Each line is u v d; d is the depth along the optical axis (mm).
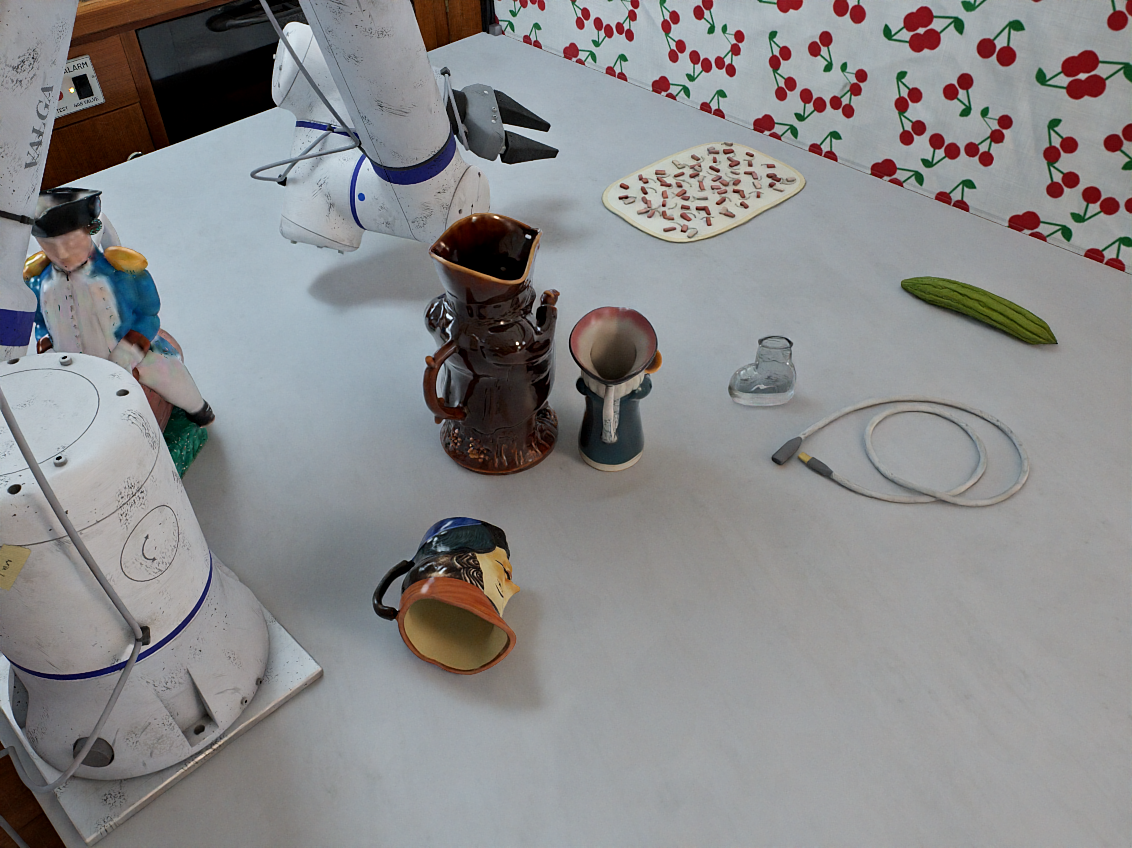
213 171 1475
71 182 1454
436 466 997
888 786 735
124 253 882
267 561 906
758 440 1020
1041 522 931
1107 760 749
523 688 802
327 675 813
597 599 869
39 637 642
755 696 794
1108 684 799
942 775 742
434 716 784
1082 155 1214
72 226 831
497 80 1715
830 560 899
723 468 990
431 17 1939
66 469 582
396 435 1032
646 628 845
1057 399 1064
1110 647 825
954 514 940
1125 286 1223
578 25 1722
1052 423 1035
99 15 1473
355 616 858
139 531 636
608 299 1214
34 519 576
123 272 881
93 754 706
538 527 933
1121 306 1191
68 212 822
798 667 814
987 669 811
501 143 1212
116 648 669
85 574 618
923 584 877
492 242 917
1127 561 894
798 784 737
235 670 759
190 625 714
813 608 859
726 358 1123
